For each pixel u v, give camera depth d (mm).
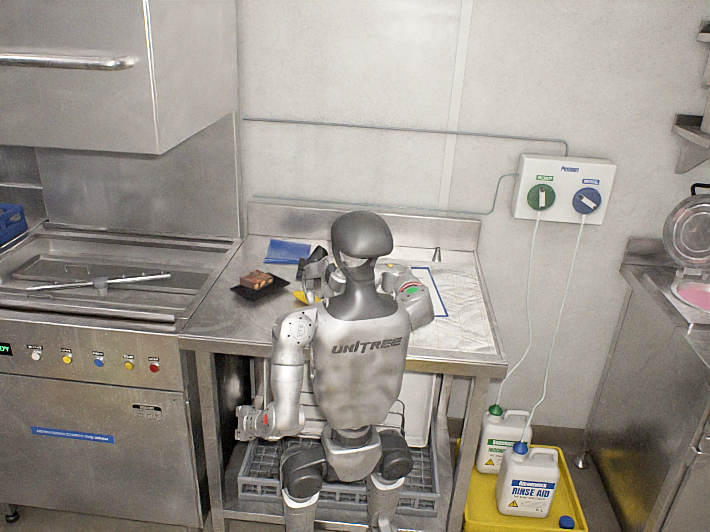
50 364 1482
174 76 1253
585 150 1815
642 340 1799
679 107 1730
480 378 1410
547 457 1940
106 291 1756
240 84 1815
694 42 1646
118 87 1155
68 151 1906
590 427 2172
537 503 1943
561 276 2017
